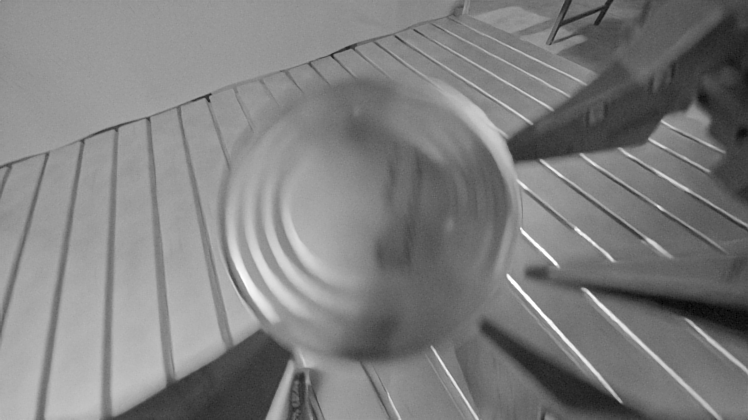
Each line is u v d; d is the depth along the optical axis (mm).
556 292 279
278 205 63
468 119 68
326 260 59
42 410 248
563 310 268
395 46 622
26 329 288
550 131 101
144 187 403
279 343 79
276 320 56
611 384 231
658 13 87
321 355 54
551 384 52
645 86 91
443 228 60
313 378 247
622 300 81
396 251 59
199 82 528
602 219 326
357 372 248
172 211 373
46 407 252
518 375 57
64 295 309
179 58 484
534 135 102
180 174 415
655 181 354
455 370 244
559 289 281
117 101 476
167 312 302
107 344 279
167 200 385
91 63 423
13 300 309
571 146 112
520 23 2571
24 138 442
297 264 59
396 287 57
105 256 337
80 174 429
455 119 69
